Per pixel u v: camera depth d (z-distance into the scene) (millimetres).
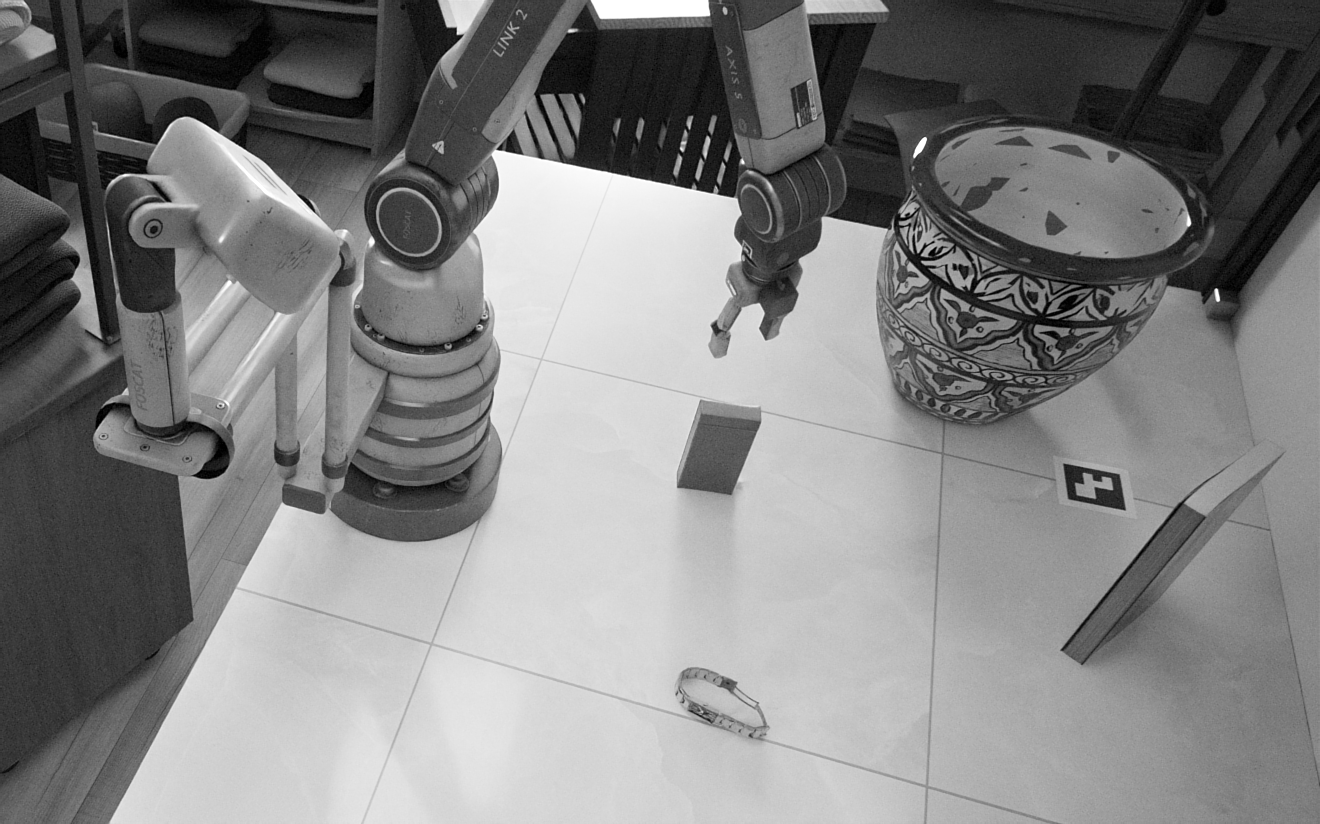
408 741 1115
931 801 1086
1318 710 1139
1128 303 1211
